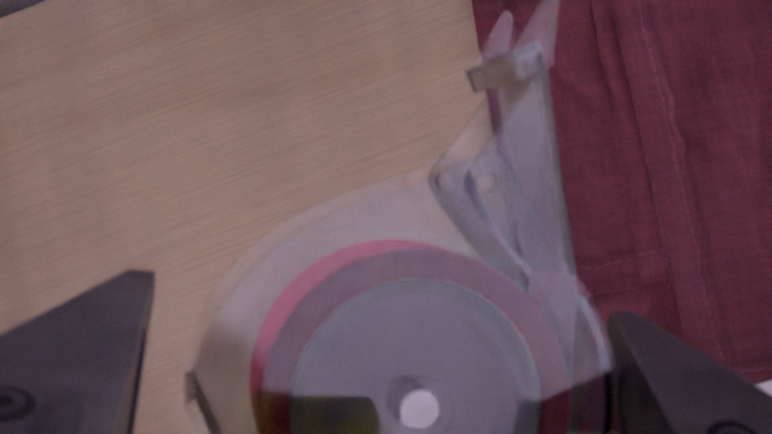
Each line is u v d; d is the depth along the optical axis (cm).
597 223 33.1
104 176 35.1
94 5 36.4
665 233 32.6
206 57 35.7
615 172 33.3
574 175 33.4
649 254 32.6
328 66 35.2
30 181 35.4
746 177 32.7
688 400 18.0
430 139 34.4
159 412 33.4
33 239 34.9
